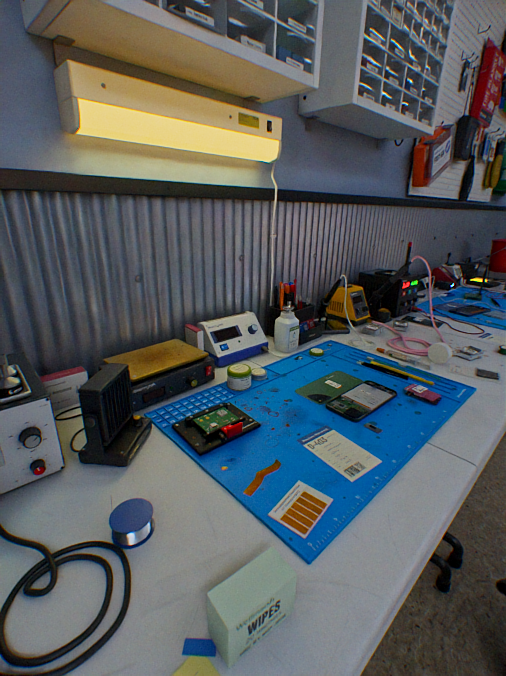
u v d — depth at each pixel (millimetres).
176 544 381
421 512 429
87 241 634
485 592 1197
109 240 666
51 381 602
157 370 631
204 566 359
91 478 469
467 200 2033
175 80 687
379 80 889
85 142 608
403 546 385
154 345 742
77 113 530
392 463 507
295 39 683
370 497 443
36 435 423
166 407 634
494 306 1369
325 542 382
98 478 470
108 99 554
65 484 458
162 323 796
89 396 454
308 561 361
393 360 861
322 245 1132
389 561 368
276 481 469
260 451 525
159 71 655
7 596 327
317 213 1070
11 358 536
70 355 668
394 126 1041
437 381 755
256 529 401
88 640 296
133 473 480
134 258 704
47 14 465
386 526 409
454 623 1105
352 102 822
